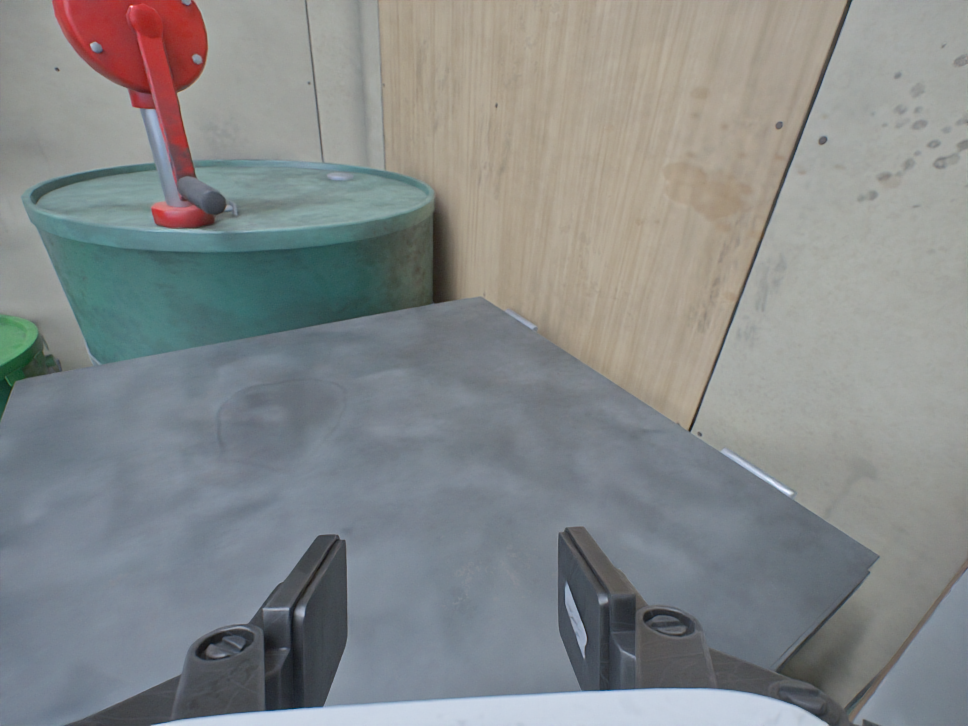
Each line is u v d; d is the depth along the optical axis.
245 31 0.884
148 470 0.332
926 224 0.316
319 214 0.657
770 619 0.265
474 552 0.291
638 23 0.456
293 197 0.740
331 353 0.491
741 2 0.377
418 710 0.058
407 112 0.893
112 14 0.442
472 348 0.521
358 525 0.303
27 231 0.850
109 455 0.343
